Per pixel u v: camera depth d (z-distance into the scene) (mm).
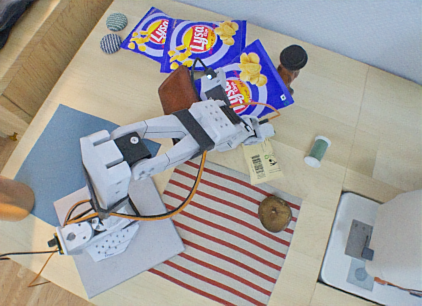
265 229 463
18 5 468
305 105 538
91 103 540
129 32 596
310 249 453
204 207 475
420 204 301
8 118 625
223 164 500
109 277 423
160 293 432
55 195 481
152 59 549
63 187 486
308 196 481
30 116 574
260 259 448
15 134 899
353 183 488
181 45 496
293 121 527
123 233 430
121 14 594
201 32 495
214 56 485
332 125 525
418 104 541
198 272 442
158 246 439
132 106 537
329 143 487
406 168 497
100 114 532
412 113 534
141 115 531
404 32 480
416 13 438
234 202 478
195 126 293
